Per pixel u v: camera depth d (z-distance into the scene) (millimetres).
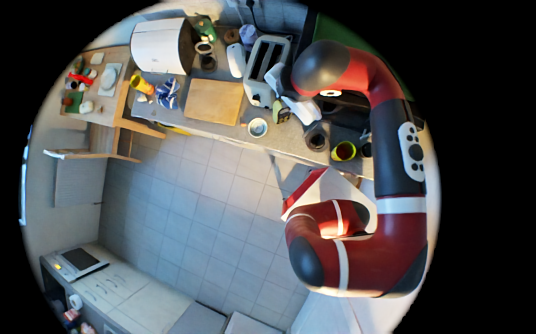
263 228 1896
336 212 620
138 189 2326
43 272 1840
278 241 1865
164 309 1905
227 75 930
